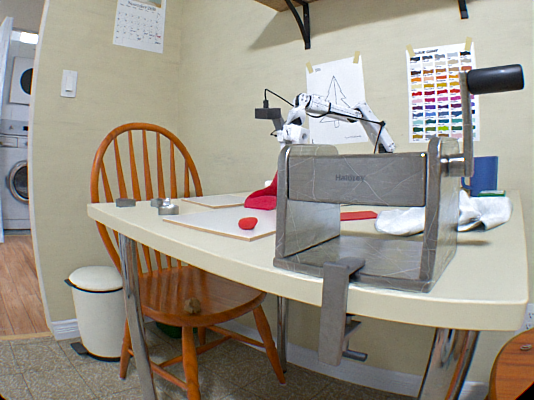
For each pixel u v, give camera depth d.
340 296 0.263
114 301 1.036
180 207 0.735
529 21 0.693
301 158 0.339
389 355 0.841
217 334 1.321
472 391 0.602
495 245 0.312
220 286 0.971
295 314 1.112
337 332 0.258
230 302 0.838
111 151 1.405
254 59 1.372
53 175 1.187
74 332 1.088
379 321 0.896
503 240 0.322
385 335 0.870
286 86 1.252
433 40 0.898
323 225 0.393
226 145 1.434
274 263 0.336
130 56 1.516
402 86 0.958
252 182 1.318
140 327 0.643
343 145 1.075
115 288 1.050
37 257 1.094
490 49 0.777
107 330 0.988
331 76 1.127
